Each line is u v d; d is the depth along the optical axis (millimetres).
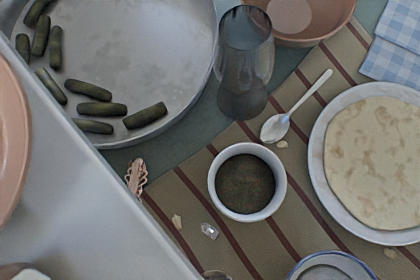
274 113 460
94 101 462
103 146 427
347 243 430
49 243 208
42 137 221
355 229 413
